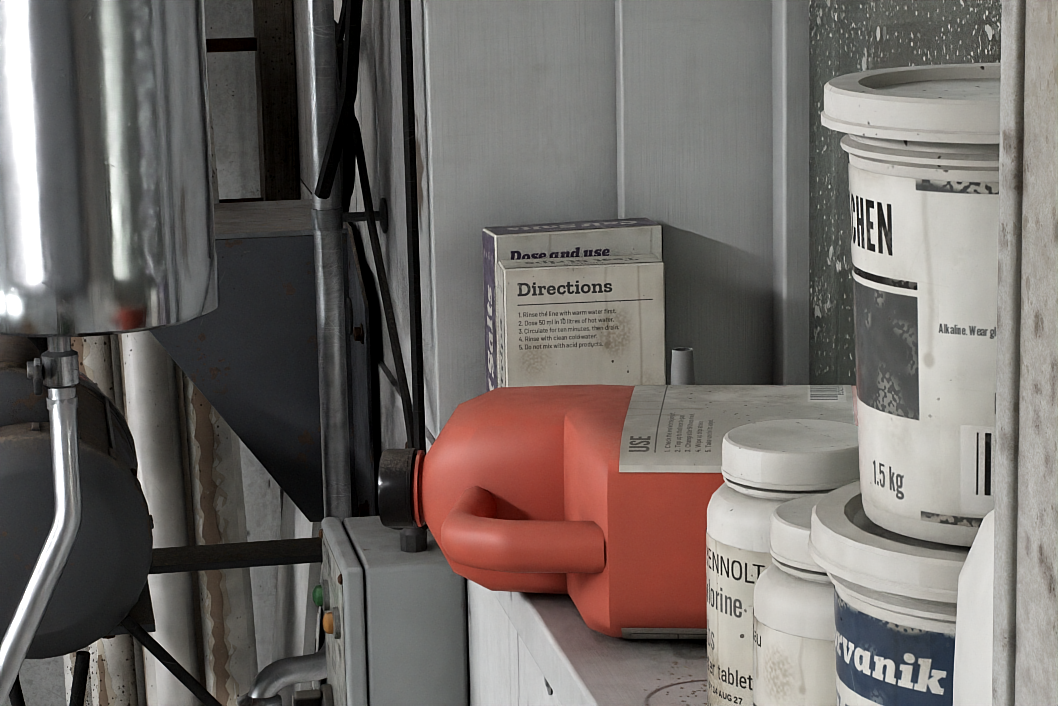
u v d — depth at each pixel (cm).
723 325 187.6
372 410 221.9
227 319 229.4
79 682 194.4
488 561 143.9
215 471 251.7
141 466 251.9
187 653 247.7
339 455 213.8
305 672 214.5
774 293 187.4
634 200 184.7
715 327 187.5
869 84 102.5
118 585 192.7
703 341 187.6
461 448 151.9
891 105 95.9
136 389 253.8
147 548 193.4
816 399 151.1
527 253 179.4
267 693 213.5
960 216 96.0
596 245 180.5
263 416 231.5
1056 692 73.8
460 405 156.8
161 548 226.2
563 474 150.6
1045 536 73.9
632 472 142.2
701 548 142.0
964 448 98.0
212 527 250.3
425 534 181.8
